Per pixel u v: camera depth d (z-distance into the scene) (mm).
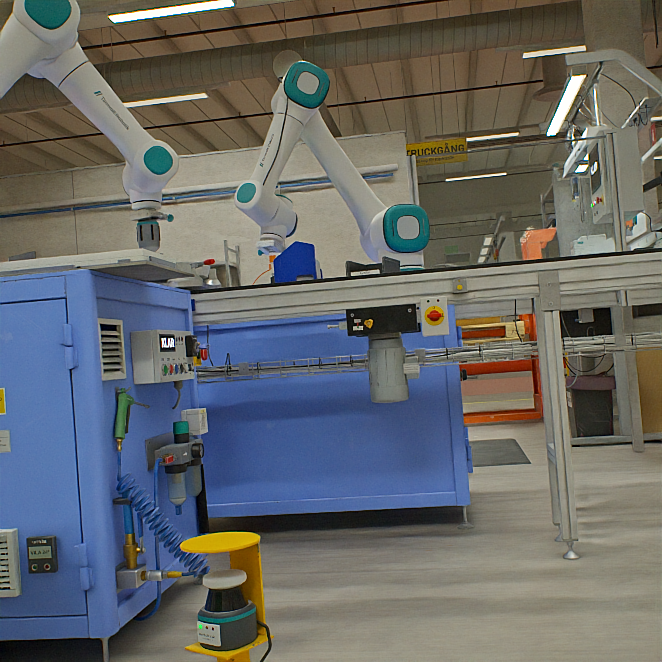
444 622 2006
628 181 4426
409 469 3055
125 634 2103
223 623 1660
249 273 9147
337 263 9010
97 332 1879
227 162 9206
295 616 2143
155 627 2142
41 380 1853
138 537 2053
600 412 5088
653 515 2992
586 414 5100
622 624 1897
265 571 2624
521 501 3443
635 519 2950
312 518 3427
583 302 4152
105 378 1907
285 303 2624
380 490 3068
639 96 7861
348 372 2890
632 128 4428
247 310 2647
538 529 2912
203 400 3171
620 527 2846
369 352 2641
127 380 2064
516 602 2117
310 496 3105
